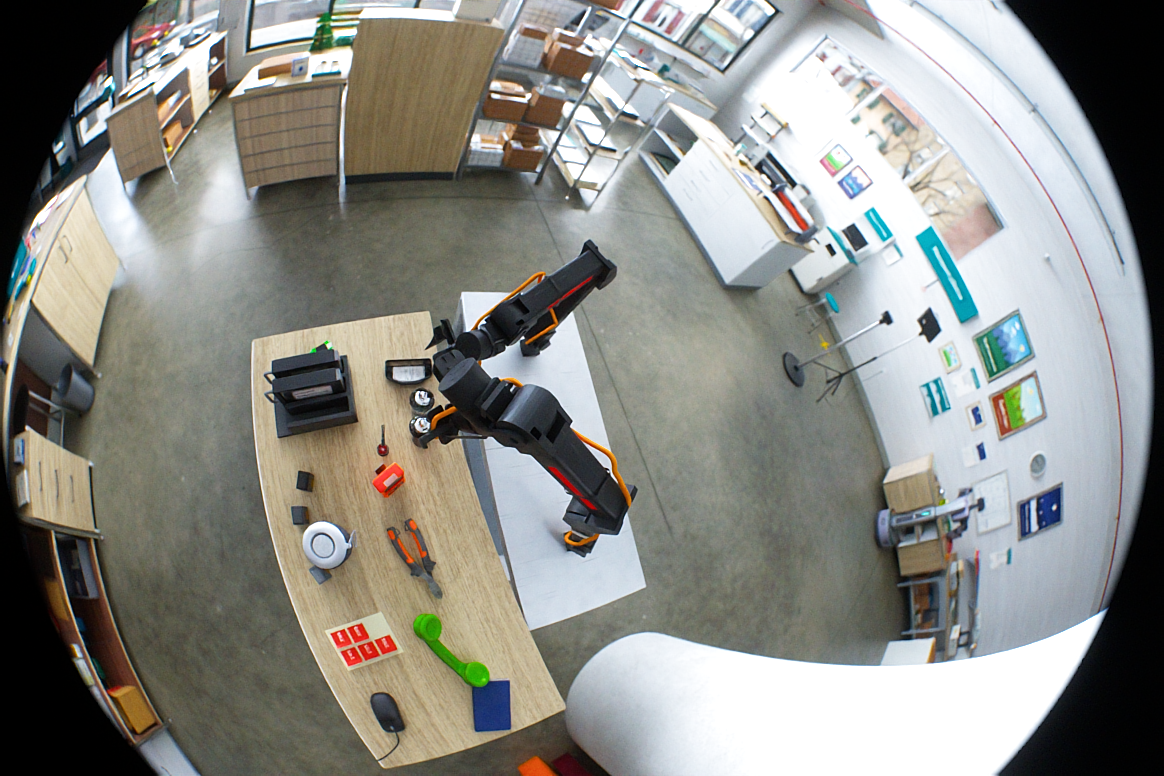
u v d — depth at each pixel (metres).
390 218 2.042
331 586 0.551
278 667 0.851
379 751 0.400
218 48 0.999
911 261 3.200
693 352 2.767
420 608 0.619
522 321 0.694
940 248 2.715
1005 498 2.101
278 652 0.891
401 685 0.517
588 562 0.891
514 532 0.845
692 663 1.158
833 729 0.444
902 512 3.277
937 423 3.207
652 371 2.484
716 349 2.925
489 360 1.003
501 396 0.446
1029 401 1.819
